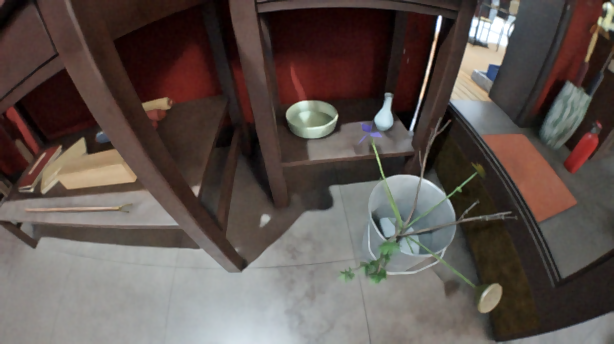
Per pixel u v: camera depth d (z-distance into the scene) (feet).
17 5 0.241
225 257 1.690
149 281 1.956
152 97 2.618
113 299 1.771
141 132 0.793
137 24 0.717
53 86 2.088
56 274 1.883
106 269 2.022
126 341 1.470
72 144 2.349
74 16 0.371
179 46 2.170
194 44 2.183
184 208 1.134
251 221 2.442
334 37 2.254
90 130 2.533
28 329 1.211
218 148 3.391
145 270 2.045
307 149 2.117
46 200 1.584
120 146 0.771
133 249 2.228
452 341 1.320
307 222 2.380
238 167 3.055
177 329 1.623
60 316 1.491
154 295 1.850
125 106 0.686
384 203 2.015
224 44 2.039
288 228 2.348
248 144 3.065
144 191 1.561
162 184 0.969
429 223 1.804
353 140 2.158
